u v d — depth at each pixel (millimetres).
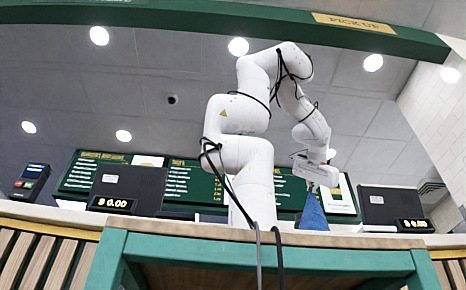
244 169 552
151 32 2208
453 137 1817
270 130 2938
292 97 863
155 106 2767
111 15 1828
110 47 2313
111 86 2610
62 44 2296
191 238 312
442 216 3802
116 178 1237
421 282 295
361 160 3225
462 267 691
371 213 1234
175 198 2859
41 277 596
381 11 1986
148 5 1825
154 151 3265
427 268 307
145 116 2866
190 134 3034
